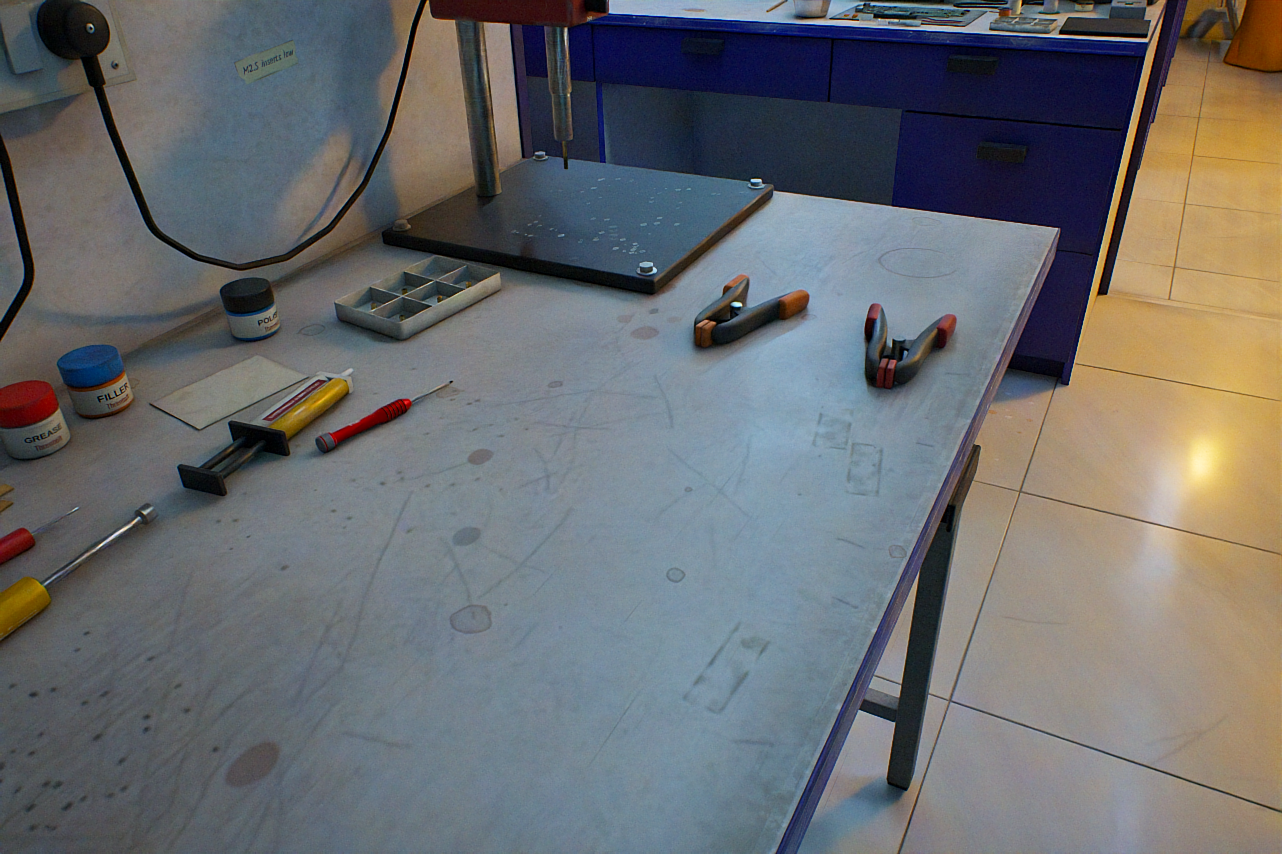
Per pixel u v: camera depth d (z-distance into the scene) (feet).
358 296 2.688
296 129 2.853
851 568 1.704
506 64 3.667
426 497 1.927
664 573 1.709
